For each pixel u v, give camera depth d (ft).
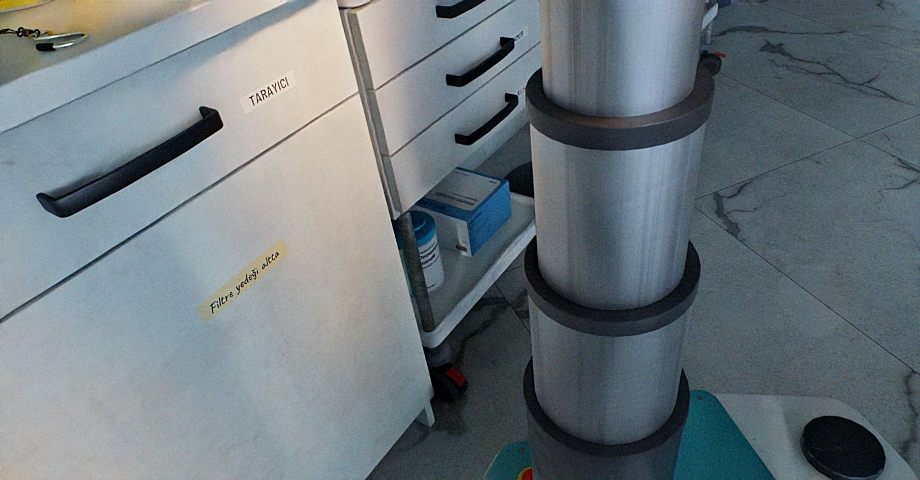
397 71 2.773
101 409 1.924
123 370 1.947
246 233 2.193
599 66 1.136
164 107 1.805
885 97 6.377
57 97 1.478
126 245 1.833
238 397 2.395
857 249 4.715
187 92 1.850
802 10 8.404
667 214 1.323
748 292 4.513
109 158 1.717
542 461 2.041
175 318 2.050
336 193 2.516
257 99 2.063
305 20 2.132
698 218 5.243
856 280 4.471
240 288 2.242
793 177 5.520
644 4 1.049
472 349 4.428
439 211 4.285
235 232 2.152
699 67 1.313
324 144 2.380
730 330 4.260
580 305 1.516
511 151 6.486
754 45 7.744
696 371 4.032
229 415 2.383
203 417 2.277
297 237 2.407
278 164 2.221
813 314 4.277
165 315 2.015
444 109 3.156
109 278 1.819
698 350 4.163
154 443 2.129
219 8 1.752
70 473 1.902
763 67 7.249
